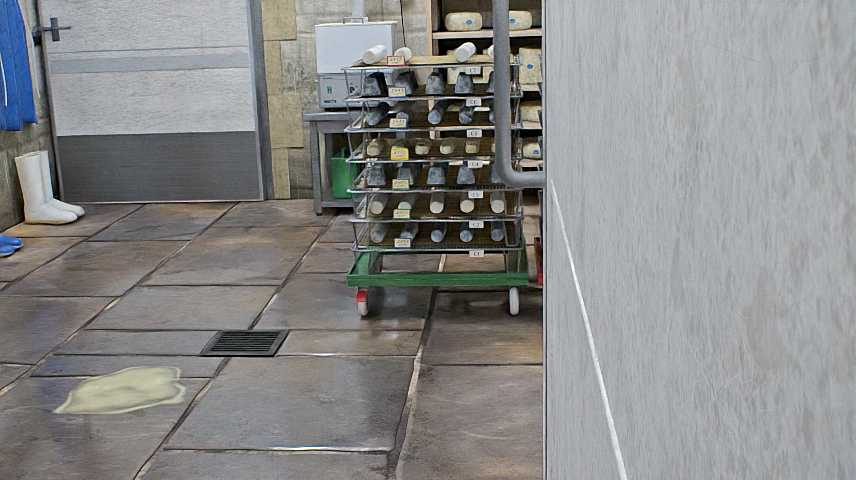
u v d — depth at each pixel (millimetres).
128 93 5499
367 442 2535
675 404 285
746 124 196
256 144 5512
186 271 4207
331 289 3879
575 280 687
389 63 3296
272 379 2977
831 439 145
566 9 773
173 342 3329
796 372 163
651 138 327
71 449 2538
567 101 779
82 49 5456
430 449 2484
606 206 481
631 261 385
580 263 660
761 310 186
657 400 320
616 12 425
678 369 280
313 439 2562
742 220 201
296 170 5627
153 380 2991
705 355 241
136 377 3019
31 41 5291
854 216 135
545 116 1202
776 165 175
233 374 3027
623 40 401
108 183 5641
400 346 3224
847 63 137
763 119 183
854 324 135
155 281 4069
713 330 231
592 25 544
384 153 3490
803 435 160
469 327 3386
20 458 2493
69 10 5407
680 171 273
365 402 2787
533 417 2651
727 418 216
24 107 5271
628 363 398
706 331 239
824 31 146
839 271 141
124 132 5558
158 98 5492
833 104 143
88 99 5526
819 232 151
